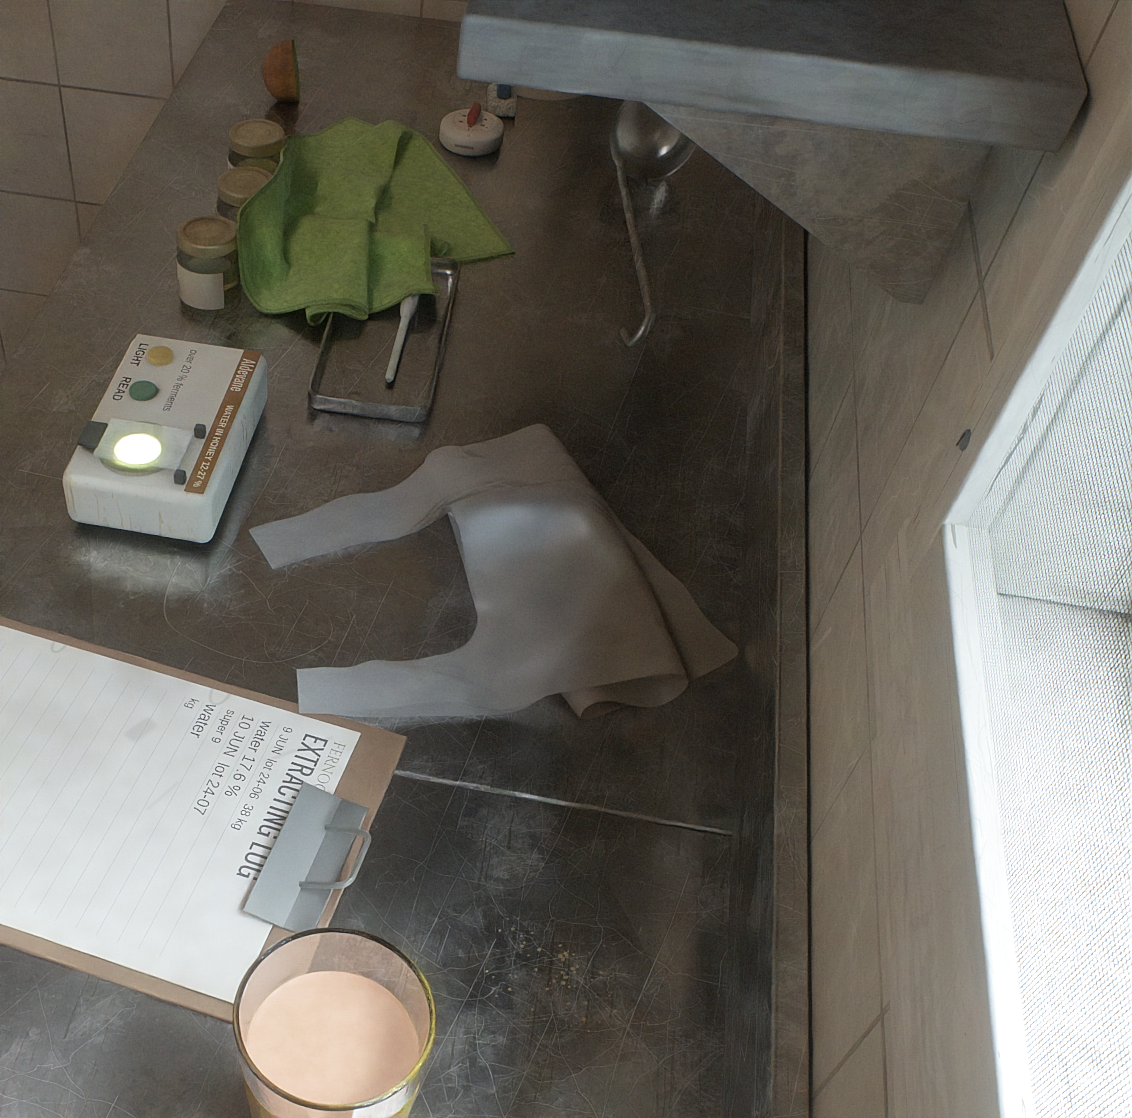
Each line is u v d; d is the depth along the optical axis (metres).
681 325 1.110
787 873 0.668
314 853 0.770
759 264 1.122
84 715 0.831
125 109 1.617
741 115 0.599
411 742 0.831
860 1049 0.549
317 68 1.375
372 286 1.120
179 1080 0.690
